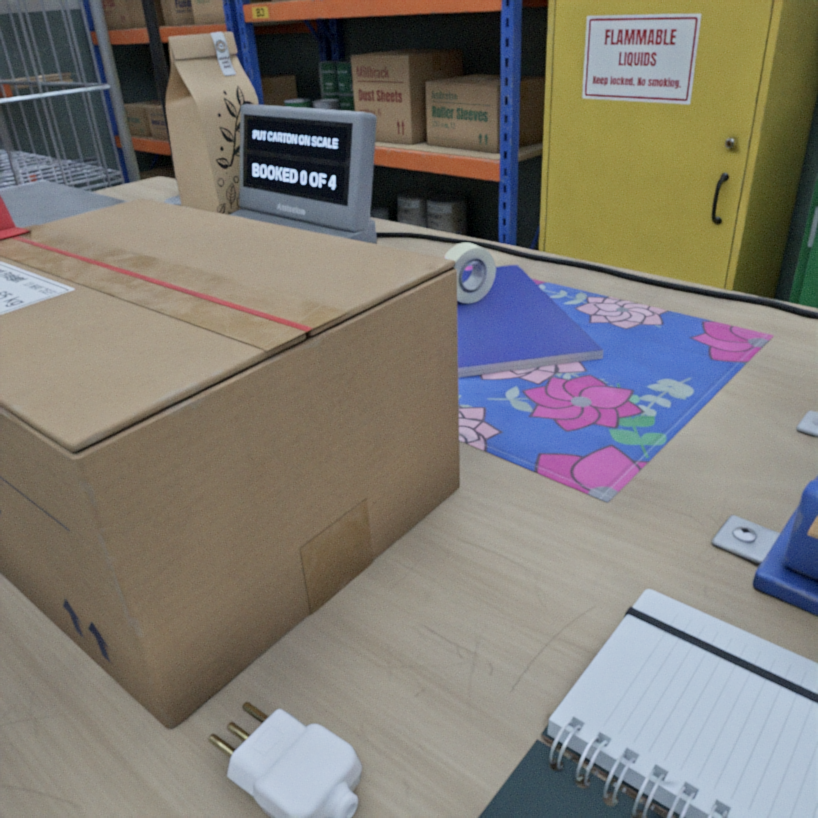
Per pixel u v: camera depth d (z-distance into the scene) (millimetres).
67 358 291
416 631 349
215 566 298
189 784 284
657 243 1936
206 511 286
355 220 796
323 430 328
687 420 503
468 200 2864
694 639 320
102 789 284
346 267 373
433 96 2294
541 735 292
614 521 413
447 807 271
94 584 281
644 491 436
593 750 277
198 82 877
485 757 288
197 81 876
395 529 402
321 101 2705
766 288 2098
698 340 615
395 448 379
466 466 469
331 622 357
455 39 2602
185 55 865
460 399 546
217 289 353
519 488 445
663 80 1751
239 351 289
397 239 921
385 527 393
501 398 544
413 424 386
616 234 2008
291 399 306
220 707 316
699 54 1672
